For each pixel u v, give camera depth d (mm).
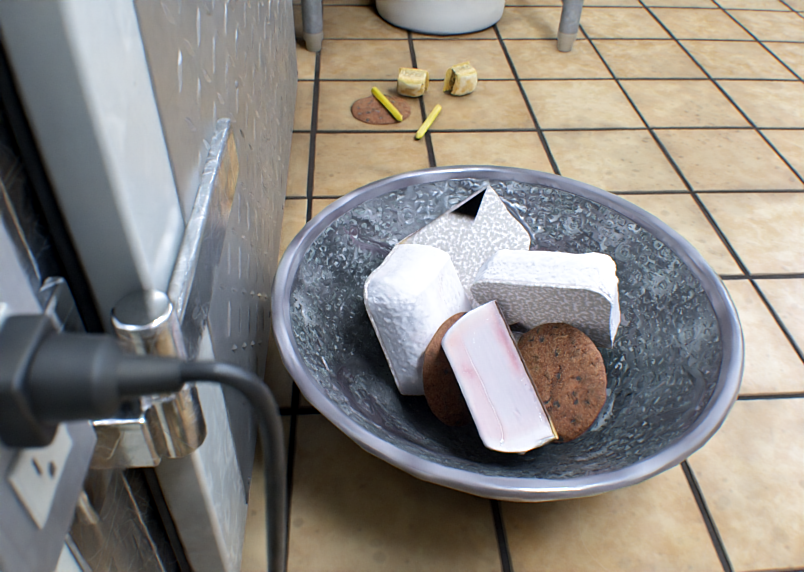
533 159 1131
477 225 727
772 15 1678
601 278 589
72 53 261
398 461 500
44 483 219
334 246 729
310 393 544
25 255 299
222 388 509
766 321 854
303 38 1484
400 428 614
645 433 578
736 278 918
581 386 612
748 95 1331
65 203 305
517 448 545
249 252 640
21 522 207
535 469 567
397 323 626
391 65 1393
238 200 586
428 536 628
